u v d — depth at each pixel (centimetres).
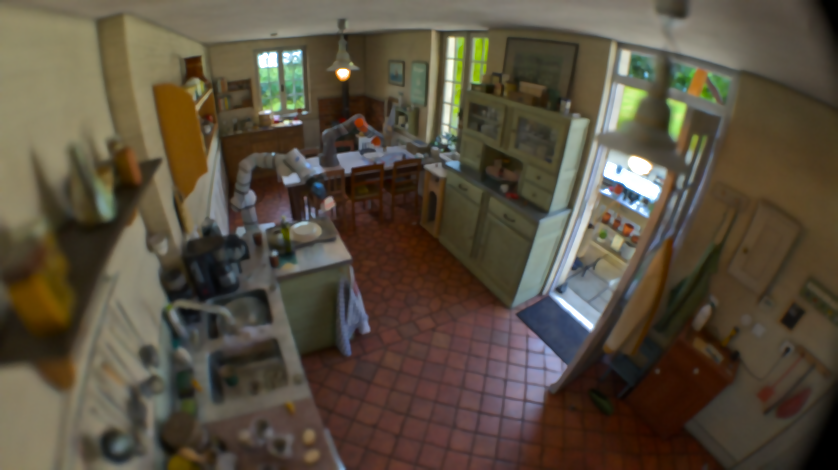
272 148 528.9
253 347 147.4
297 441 102.4
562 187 227.9
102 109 96.1
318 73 543.6
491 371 220.5
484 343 245.2
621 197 311.7
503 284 279.6
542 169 231.2
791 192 77.4
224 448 95.4
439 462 160.9
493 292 297.1
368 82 576.4
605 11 97.1
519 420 181.9
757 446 79.6
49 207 57.6
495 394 202.4
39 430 31.7
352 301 218.3
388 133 515.4
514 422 180.8
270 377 145.0
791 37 28.3
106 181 73.8
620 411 171.4
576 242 273.0
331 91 571.4
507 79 258.1
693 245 145.2
